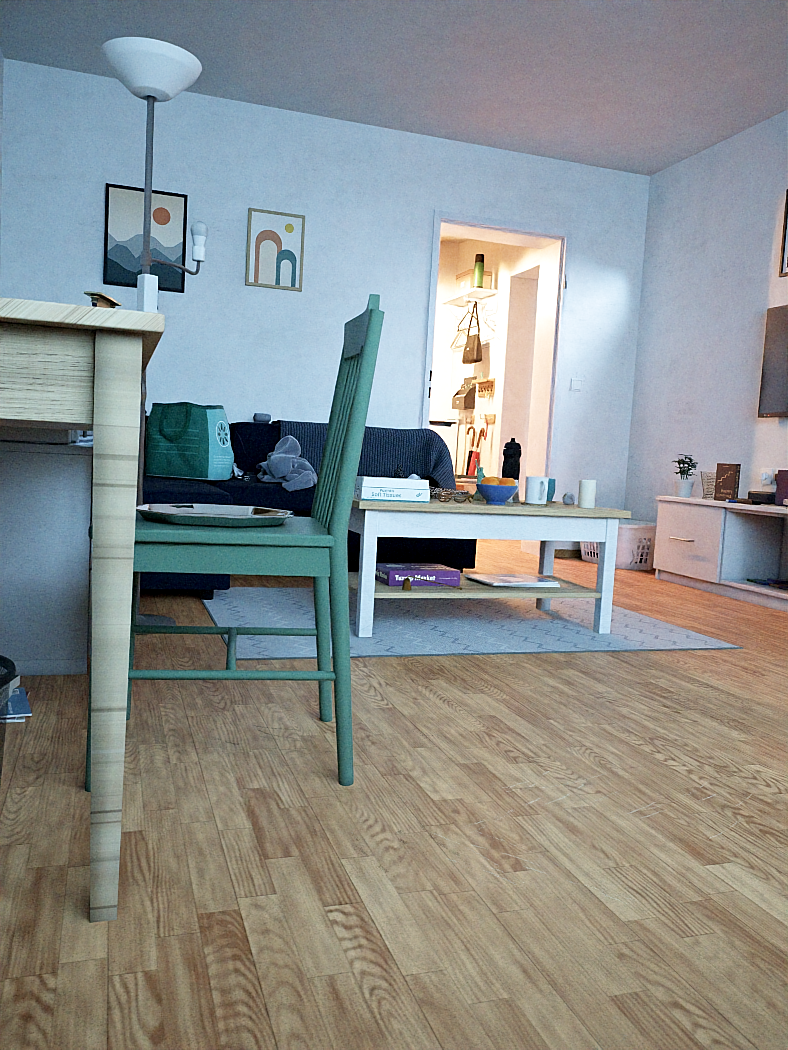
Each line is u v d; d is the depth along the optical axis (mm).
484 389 6855
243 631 1875
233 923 1090
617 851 1355
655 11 3547
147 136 2653
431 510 2802
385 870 1251
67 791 1467
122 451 1021
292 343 4931
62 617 2169
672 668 2628
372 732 1867
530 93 4403
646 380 5527
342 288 4991
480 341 6841
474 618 3243
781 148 4453
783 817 1527
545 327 5587
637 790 1616
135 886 1167
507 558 5353
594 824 1452
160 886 1170
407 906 1154
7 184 4394
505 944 1077
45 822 1345
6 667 1190
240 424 4605
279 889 1180
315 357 4981
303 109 4773
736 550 4251
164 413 4052
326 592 1895
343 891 1184
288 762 1660
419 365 5184
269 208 4816
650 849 1368
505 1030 914
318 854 1289
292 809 1445
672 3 3479
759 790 1651
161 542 1464
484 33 3810
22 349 990
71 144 4469
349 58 4124
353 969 1007
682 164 5231
